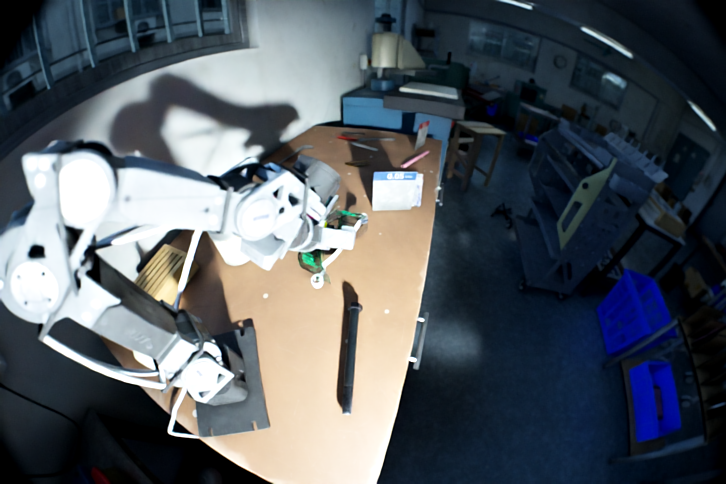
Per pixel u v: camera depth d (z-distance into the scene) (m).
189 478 0.510
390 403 0.310
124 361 0.292
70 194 0.059
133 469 0.196
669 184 3.077
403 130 1.233
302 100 1.000
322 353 0.362
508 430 0.834
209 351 0.224
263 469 0.228
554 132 1.131
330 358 0.357
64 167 0.051
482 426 0.865
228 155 0.687
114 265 0.366
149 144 0.391
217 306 0.408
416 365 0.449
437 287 1.421
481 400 0.955
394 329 0.395
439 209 1.970
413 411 0.938
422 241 0.544
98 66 0.184
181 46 0.369
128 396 0.386
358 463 0.248
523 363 1.067
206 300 0.415
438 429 0.874
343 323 0.401
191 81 0.430
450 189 2.211
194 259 0.489
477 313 1.295
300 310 0.415
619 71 2.588
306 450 0.256
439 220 1.866
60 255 0.062
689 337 0.412
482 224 1.858
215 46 0.471
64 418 0.160
